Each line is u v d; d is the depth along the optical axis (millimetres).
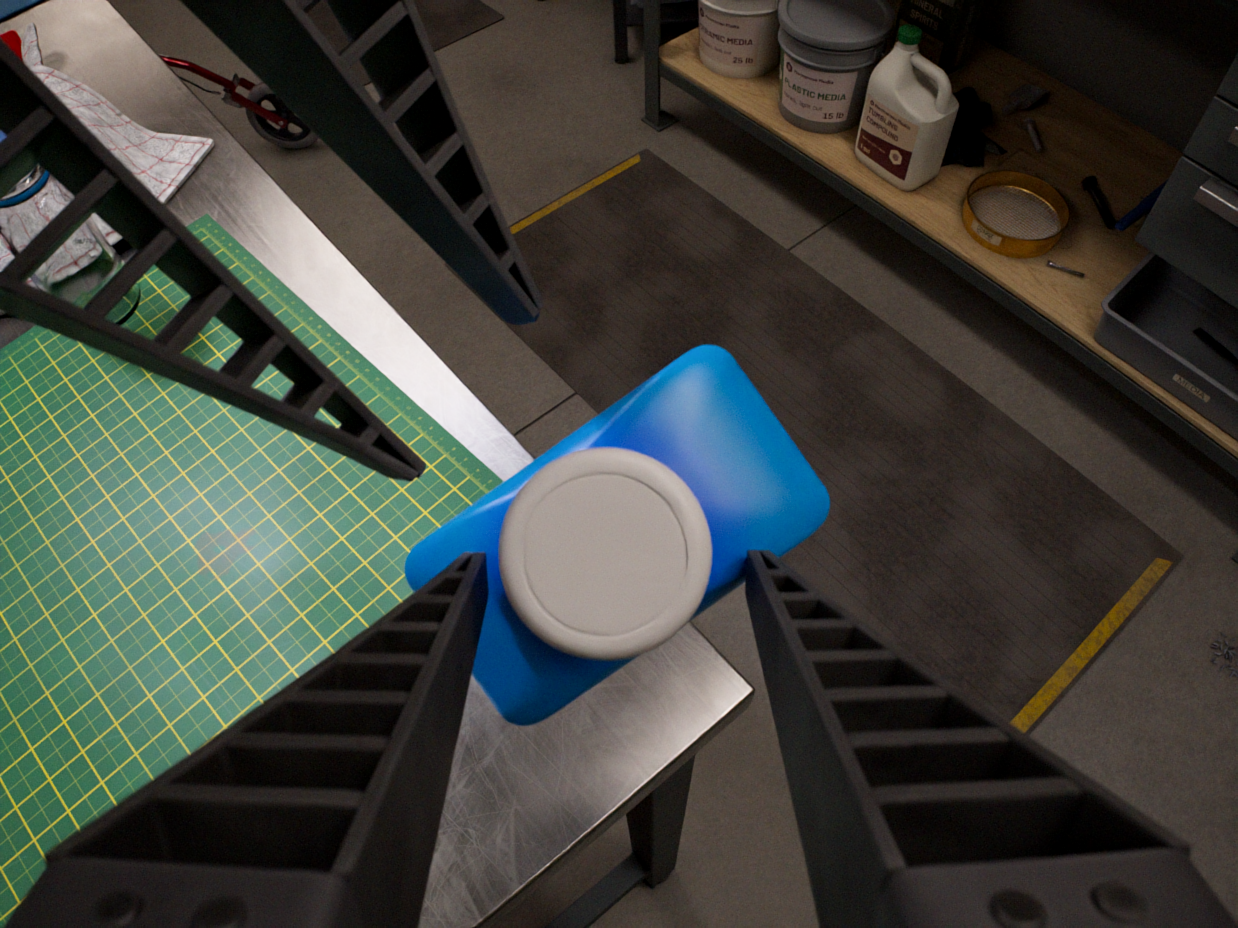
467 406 614
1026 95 1895
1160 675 1382
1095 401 1684
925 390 1700
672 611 129
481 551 161
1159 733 1331
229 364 132
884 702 105
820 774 99
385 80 146
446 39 2441
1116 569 1476
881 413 1675
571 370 1765
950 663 1403
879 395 1698
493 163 2134
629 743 484
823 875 97
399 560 548
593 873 1266
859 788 86
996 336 1781
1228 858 1219
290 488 579
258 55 132
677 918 1228
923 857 87
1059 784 85
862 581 1488
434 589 141
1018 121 1851
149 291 686
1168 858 73
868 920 78
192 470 590
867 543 1527
